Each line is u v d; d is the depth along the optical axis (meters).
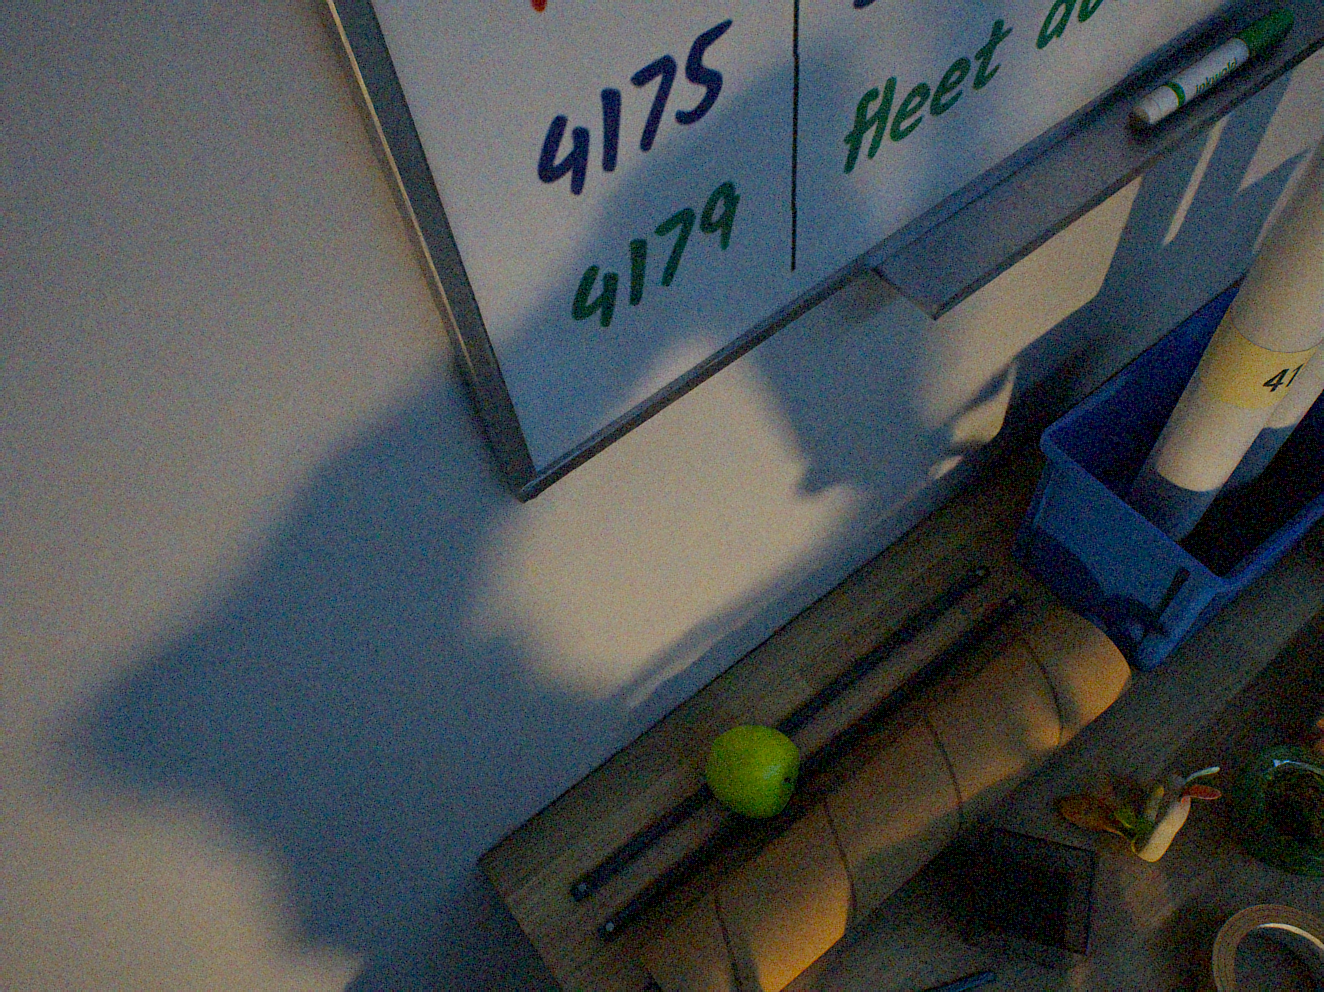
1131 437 1.006
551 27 0.380
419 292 0.444
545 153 0.419
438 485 0.541
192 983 0.758
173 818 0.599
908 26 0.503
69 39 0.299
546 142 0.415
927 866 0.894
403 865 0.848
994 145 0.627
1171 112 0.657
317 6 0.330
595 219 0.461
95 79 0.310
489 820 0.896
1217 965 0.791
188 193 0.352
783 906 0.801
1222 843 0.878
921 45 0.519
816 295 0.611
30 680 0.458
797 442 0.766
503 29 0.369
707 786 0.936
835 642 1.003
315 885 0.773
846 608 1.020
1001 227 0.636
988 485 1.071
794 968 0.804
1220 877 0.865
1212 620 0.975
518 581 0.656
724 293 0.560
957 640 0.983
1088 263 0.874
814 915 0.802
